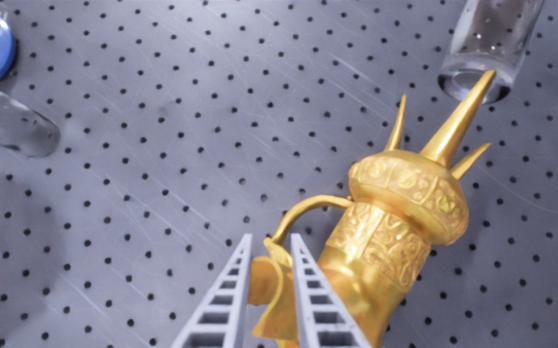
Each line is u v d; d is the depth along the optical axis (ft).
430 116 1.079
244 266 0.458
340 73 1.114
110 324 0.938
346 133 1.066
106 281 0.965
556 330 0.933
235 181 1.031
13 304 0.951
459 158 1.047
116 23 1.158
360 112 1.082
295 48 1.135
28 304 0.951
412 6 1.176
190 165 1.043
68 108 1.086
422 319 0.940
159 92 1.099
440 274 0.968
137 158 1.048
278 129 1.069
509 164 1.042
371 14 1.165
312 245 0.987
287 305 0.508
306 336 0.323
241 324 0.376
